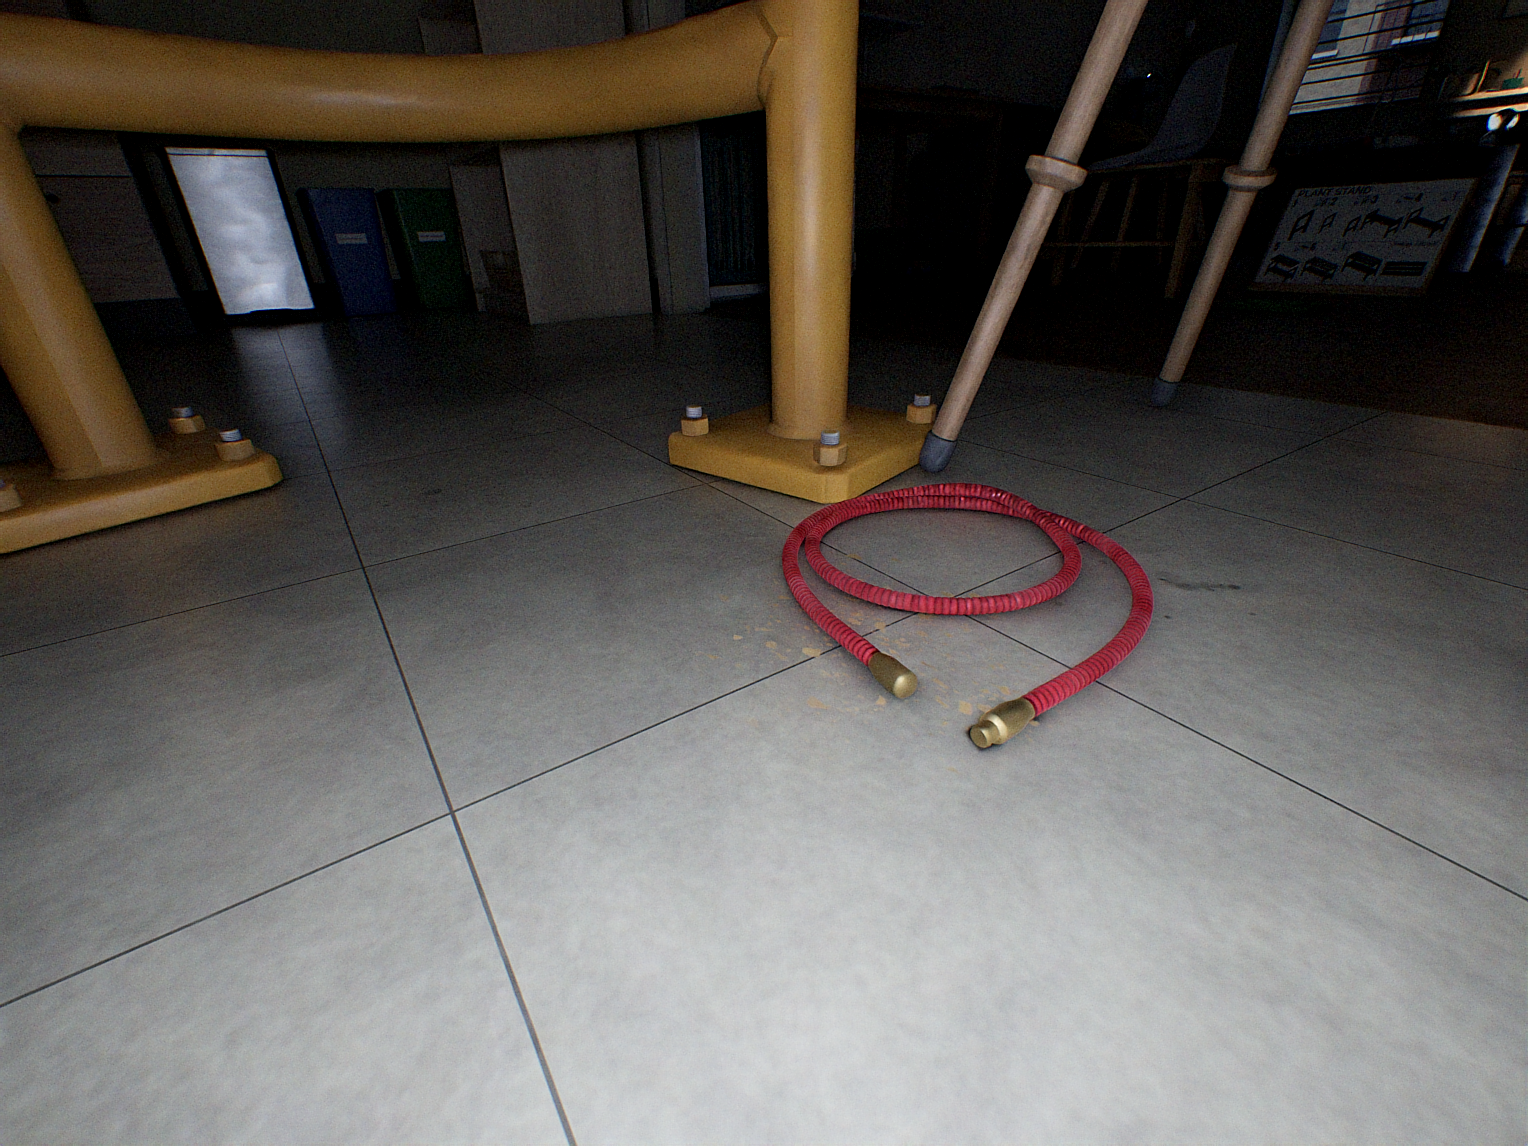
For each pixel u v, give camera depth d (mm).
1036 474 663
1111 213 3804
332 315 2499
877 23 3370
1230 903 243
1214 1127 183
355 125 719
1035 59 4225
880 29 3458
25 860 278
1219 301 1956
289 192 2489
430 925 245
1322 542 505
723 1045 206
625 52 659
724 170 2158
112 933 247
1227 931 233
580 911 248
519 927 243
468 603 464
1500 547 488
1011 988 218
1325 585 447
